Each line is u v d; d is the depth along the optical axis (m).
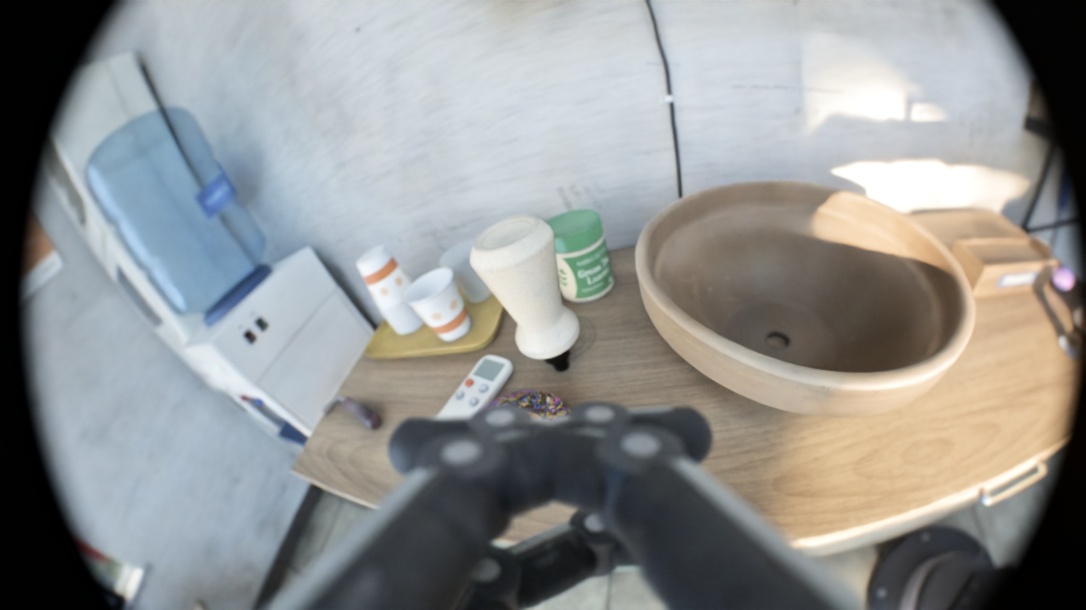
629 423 0.068
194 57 0.308
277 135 0.443
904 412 0.171
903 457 0.148
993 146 0.206
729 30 0.277
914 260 0.173
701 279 0.318
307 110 0.410
